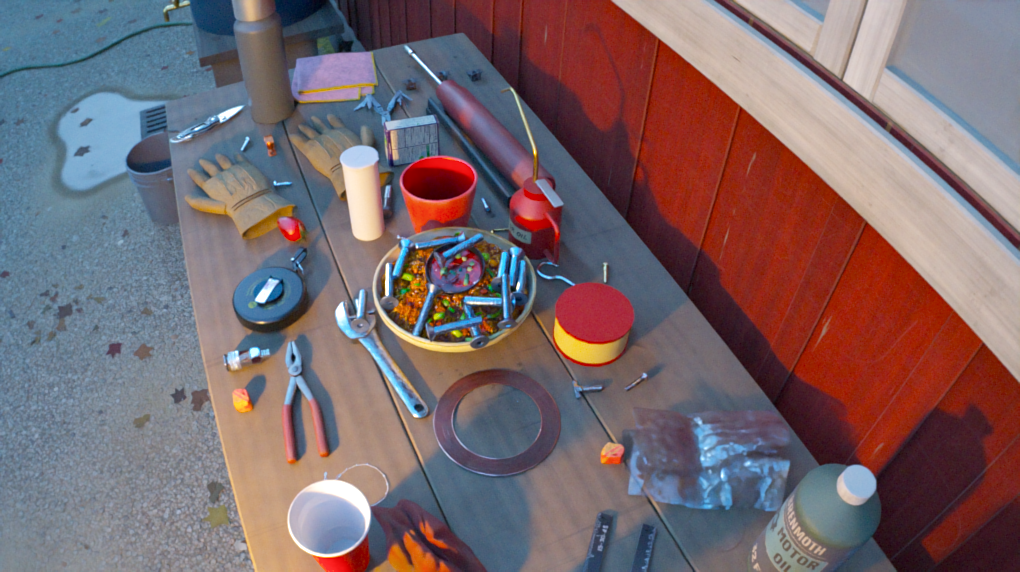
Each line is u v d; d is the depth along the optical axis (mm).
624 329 887
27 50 3294
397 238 1047
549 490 788
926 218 633
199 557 1556
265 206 1048
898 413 760
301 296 935
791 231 868
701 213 1029
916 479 761
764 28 796
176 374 1917
